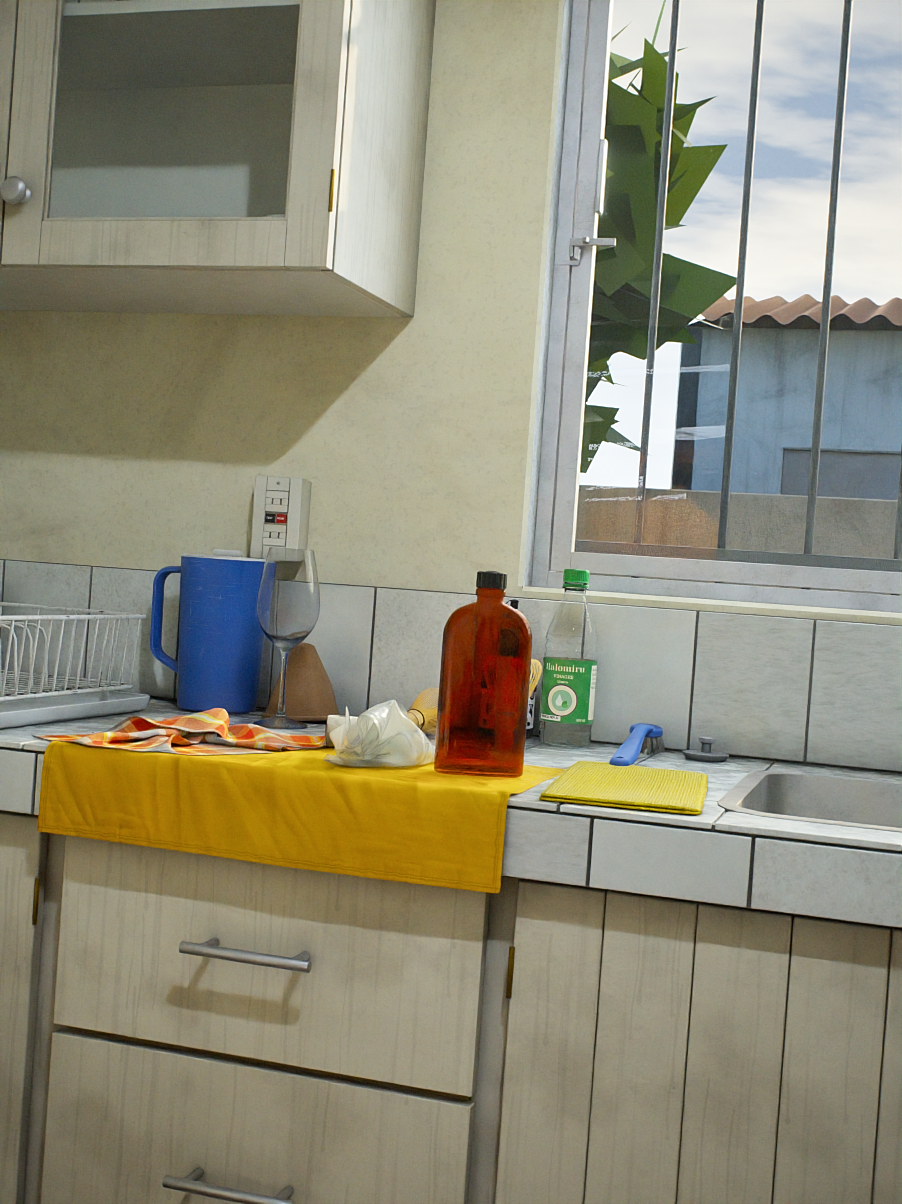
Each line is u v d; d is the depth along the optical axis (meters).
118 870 1.607
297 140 1.826
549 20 2.066
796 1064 1.397
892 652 1.913
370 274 1.946
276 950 1.552
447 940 1.498
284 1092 1.548
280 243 1.831
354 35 1.840
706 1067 1.421
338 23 1.812
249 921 1.561
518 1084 1.475
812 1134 1.392
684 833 1.400
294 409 2.172
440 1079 1.498
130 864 1.603
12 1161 1.641
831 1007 1.388
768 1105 1.404
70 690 1.871
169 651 2.214
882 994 1.375
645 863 1.410
